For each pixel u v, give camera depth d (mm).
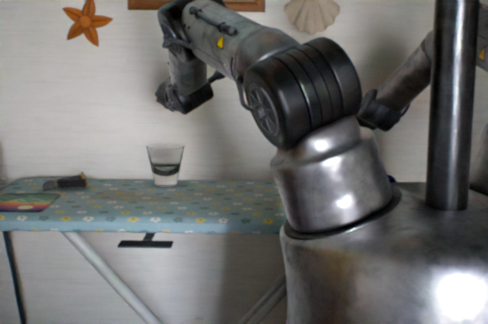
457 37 922
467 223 905
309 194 942
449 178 953
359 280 876
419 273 843
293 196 958
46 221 1577
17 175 2065
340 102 934
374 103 1556
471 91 942
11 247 2101
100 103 2024
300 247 955
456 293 833
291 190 956
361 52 1983
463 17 918
